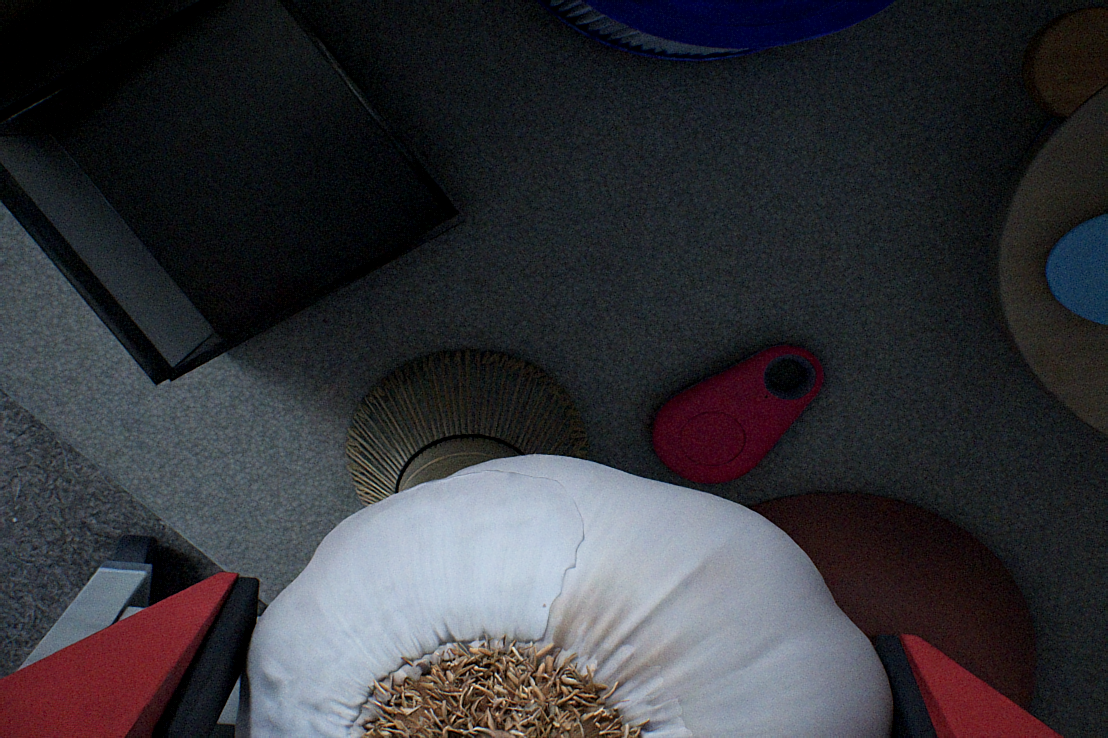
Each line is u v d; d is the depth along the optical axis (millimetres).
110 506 1400
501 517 144
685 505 147
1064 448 481
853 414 476
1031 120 465
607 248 464
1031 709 494
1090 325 420
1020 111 465
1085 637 491
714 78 458
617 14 372
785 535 152
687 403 462
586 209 462
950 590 449
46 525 1400
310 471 470
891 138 464
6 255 455
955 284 472
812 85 460
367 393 467
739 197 464
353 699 142
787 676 139
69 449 1390
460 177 459
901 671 155
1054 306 419
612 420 472
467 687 139
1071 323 420
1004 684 450
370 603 143
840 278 469
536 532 142
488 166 459
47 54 436
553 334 467
